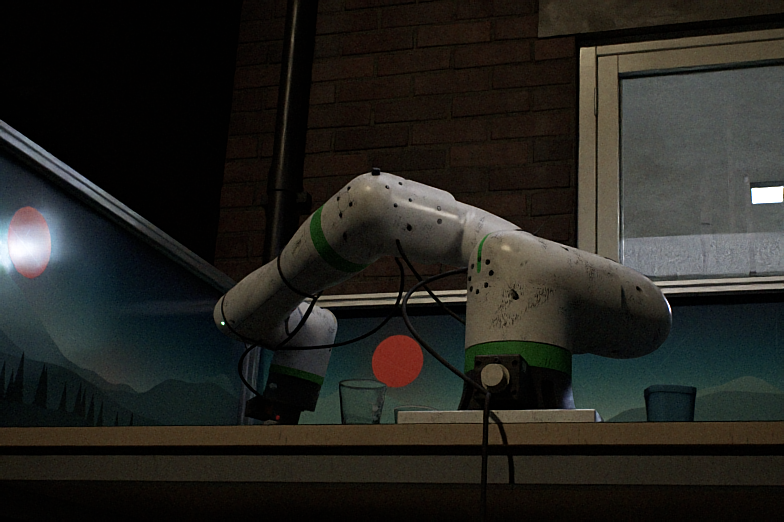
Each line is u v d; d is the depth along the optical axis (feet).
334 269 6.332
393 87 11.074
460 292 9.217
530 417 4.485
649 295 5.234
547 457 4.411
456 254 6.321
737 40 10.349
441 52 11.044
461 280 10.252
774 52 10.222
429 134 10.804
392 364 9.302
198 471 4.822
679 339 8.684
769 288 8.507
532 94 10.637
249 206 11.115
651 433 4.291
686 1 10.469
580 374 8.824
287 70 11.131
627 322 5.148
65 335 7.286
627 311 5.138
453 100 10.839
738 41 10.346
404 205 6.059
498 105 10.691
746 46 10.314
